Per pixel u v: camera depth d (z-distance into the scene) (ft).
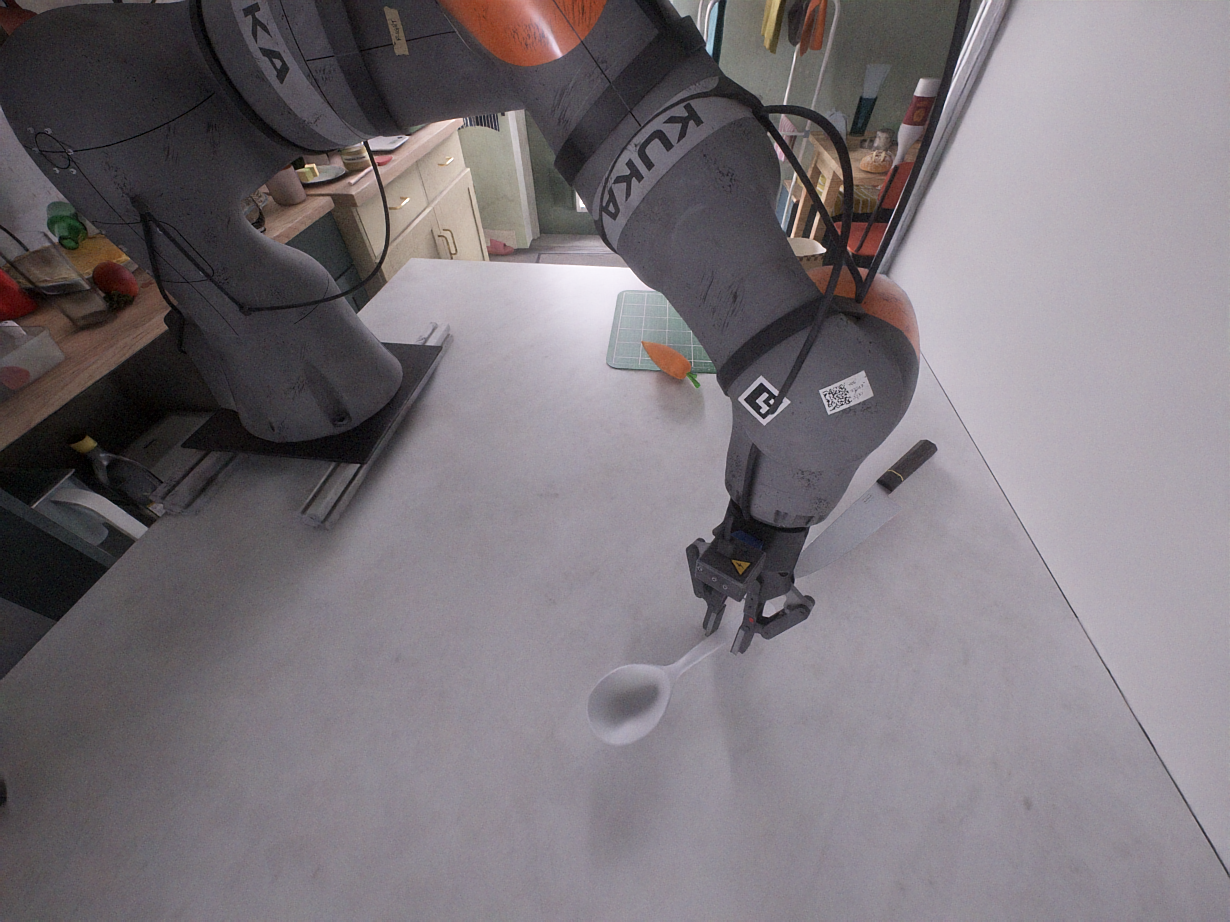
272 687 1.547
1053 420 1.852
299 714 1.490
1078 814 1.296
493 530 1.969
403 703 1.509
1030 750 1.402
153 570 1.855
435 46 1.259
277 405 2.029
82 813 1.322
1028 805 1.311
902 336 0.976
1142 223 1.569
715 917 1.163
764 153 0.987
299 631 1.677
